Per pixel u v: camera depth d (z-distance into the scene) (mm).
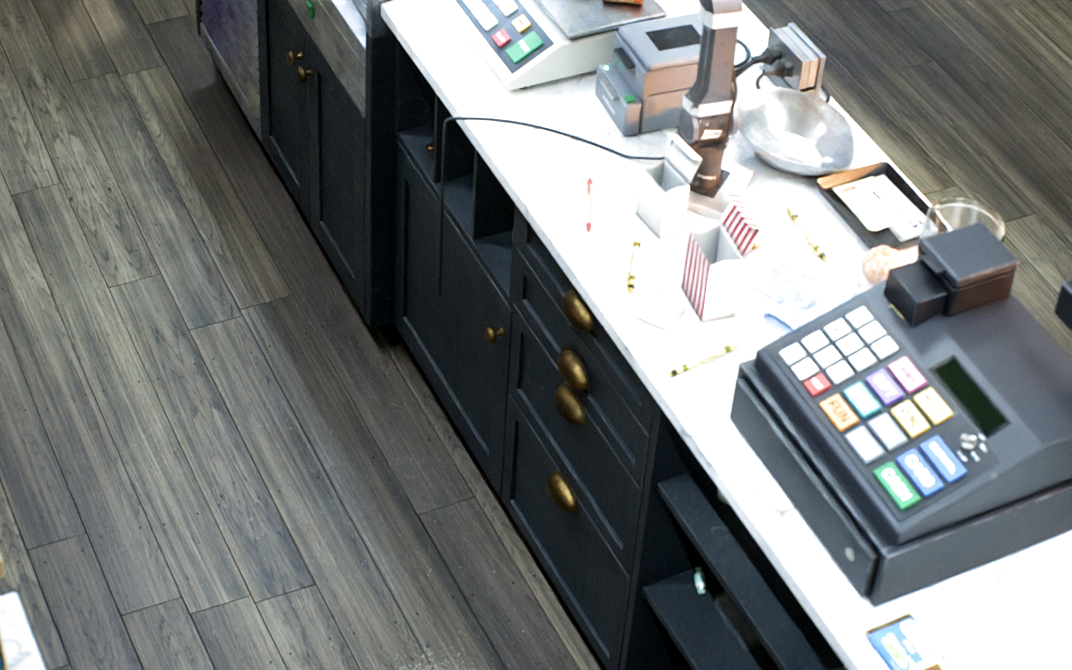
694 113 3298
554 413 3608
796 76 3601
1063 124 5227
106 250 4601
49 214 4682
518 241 3529
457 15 3718
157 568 3915
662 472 3270
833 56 5375
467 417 4056
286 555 3967
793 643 3049
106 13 5309
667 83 3471
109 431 4183
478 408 3986
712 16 3177
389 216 4152
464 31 3706
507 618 3890
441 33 3722
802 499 2856
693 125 3304
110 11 5316
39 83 5060
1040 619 2773
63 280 4515
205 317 4457
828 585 2798
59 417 4198
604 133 3528
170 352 4368
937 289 2897
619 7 3624
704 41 3231
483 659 3812
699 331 3168
